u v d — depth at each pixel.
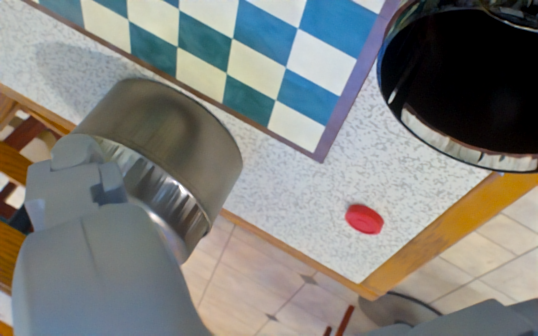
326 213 0.571
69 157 0.214
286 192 0.574
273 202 0.603
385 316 2.673
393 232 0.542
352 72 0.393
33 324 0.130
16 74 0.640
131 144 0.486
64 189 0.188
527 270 1.946
